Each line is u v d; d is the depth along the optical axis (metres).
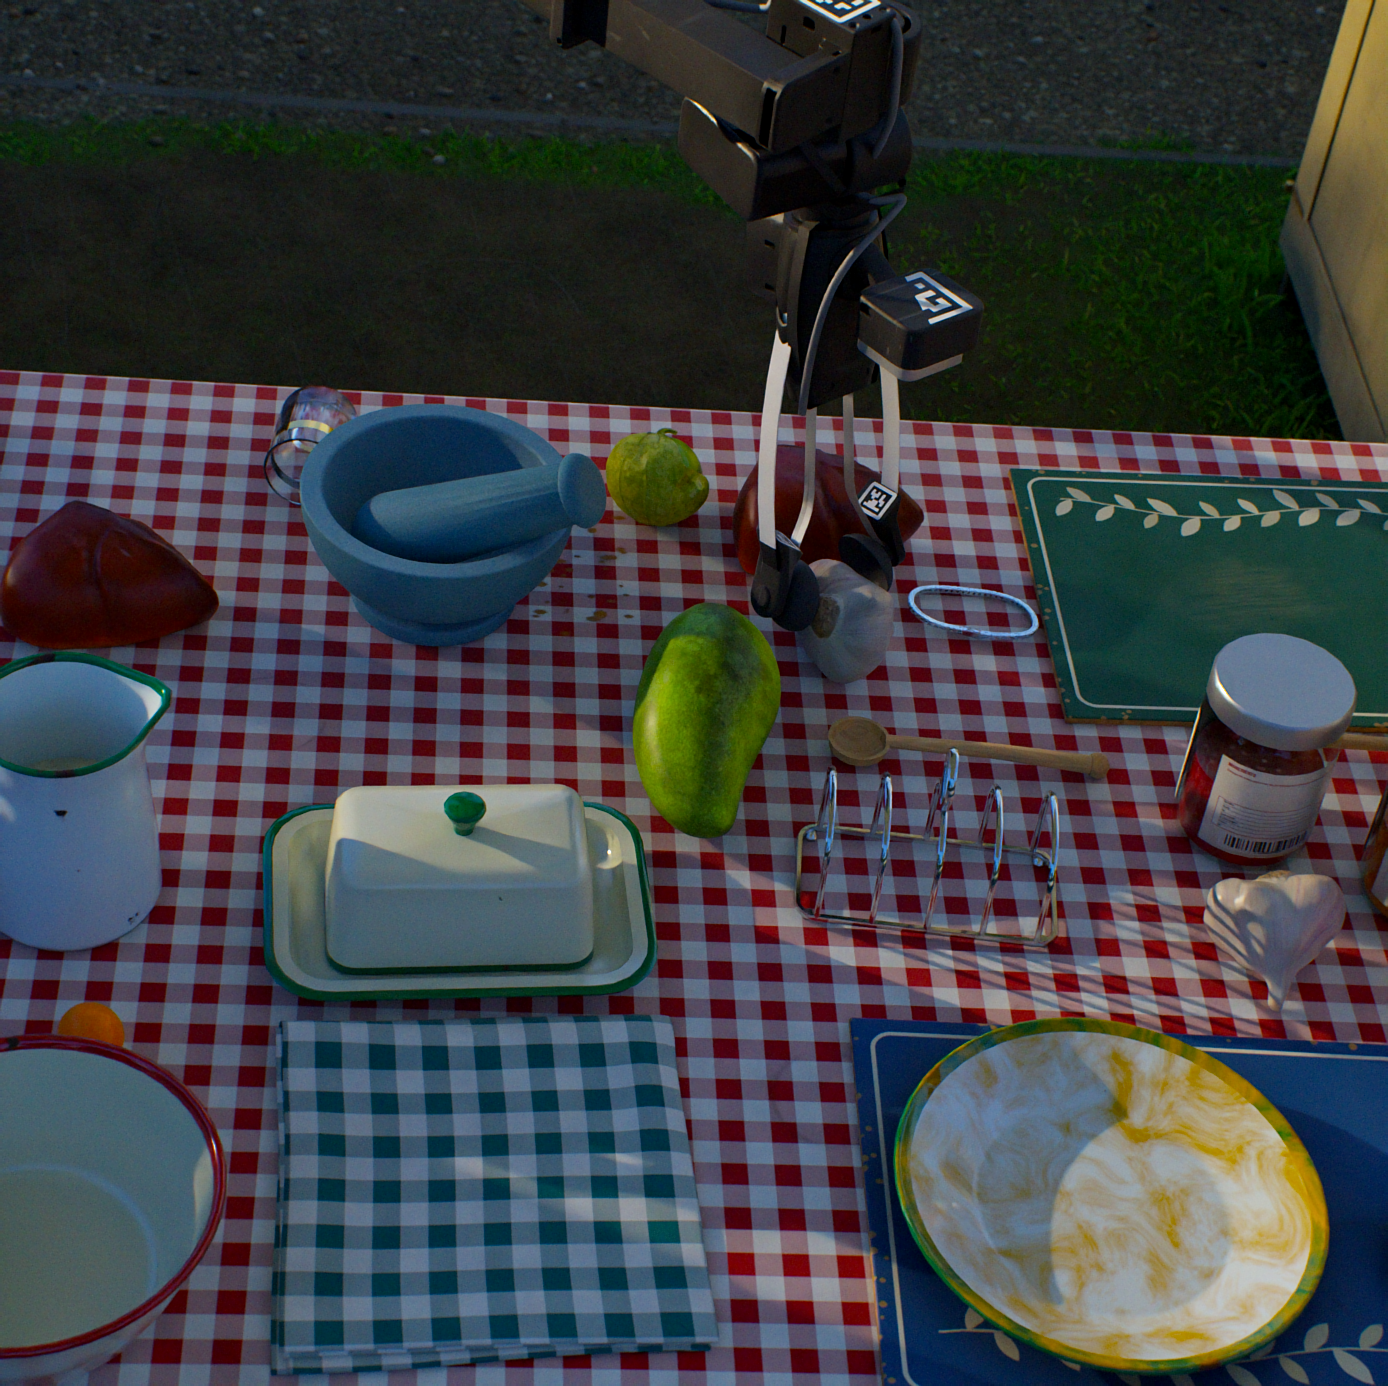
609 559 1.666
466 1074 1.371
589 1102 1.368
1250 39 3.696
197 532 1.646
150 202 3.188
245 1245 1.295
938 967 1.459
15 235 3.116
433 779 1.520
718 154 1.429
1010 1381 1.278
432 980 1.399
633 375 3.050
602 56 3.512
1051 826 1.542
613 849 1.484
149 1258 1.282
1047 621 1.658
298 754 1.524
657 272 3.193
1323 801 1.578
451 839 1.404
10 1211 1.294
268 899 1.425
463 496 1.545
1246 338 3.213
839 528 1.654
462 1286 1.285
